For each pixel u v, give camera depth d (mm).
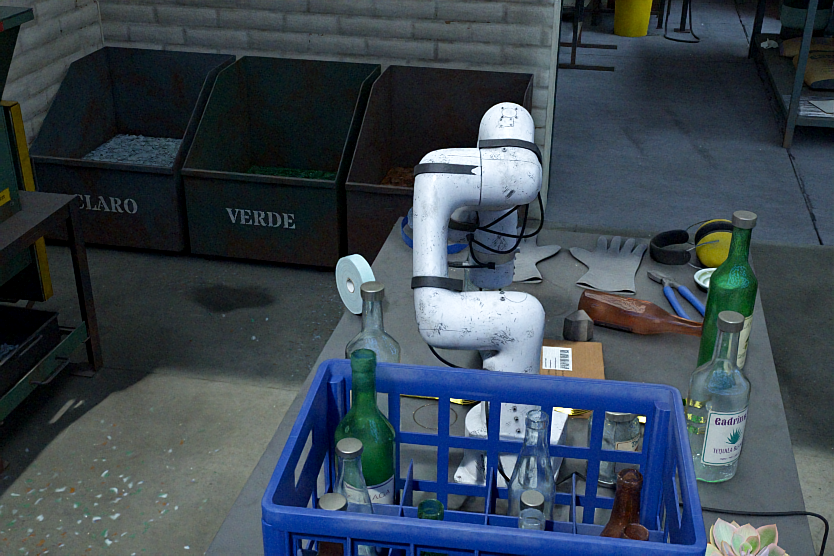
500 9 4066
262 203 3834
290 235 3871
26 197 3021
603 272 2050
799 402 3149
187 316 3612
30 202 2986
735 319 1360
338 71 4294
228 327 3543
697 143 5381
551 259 2114
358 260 1849
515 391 1202
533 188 1362
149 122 4587
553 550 945
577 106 5974
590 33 7684
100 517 2634
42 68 4046
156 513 2649
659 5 8051
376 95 4040
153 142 4524
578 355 1753
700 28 7856
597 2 7853
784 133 5310
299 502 1108
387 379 1219
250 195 3830
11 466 2825
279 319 3598
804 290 3840
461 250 2150
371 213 3758
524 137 1383
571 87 6340
